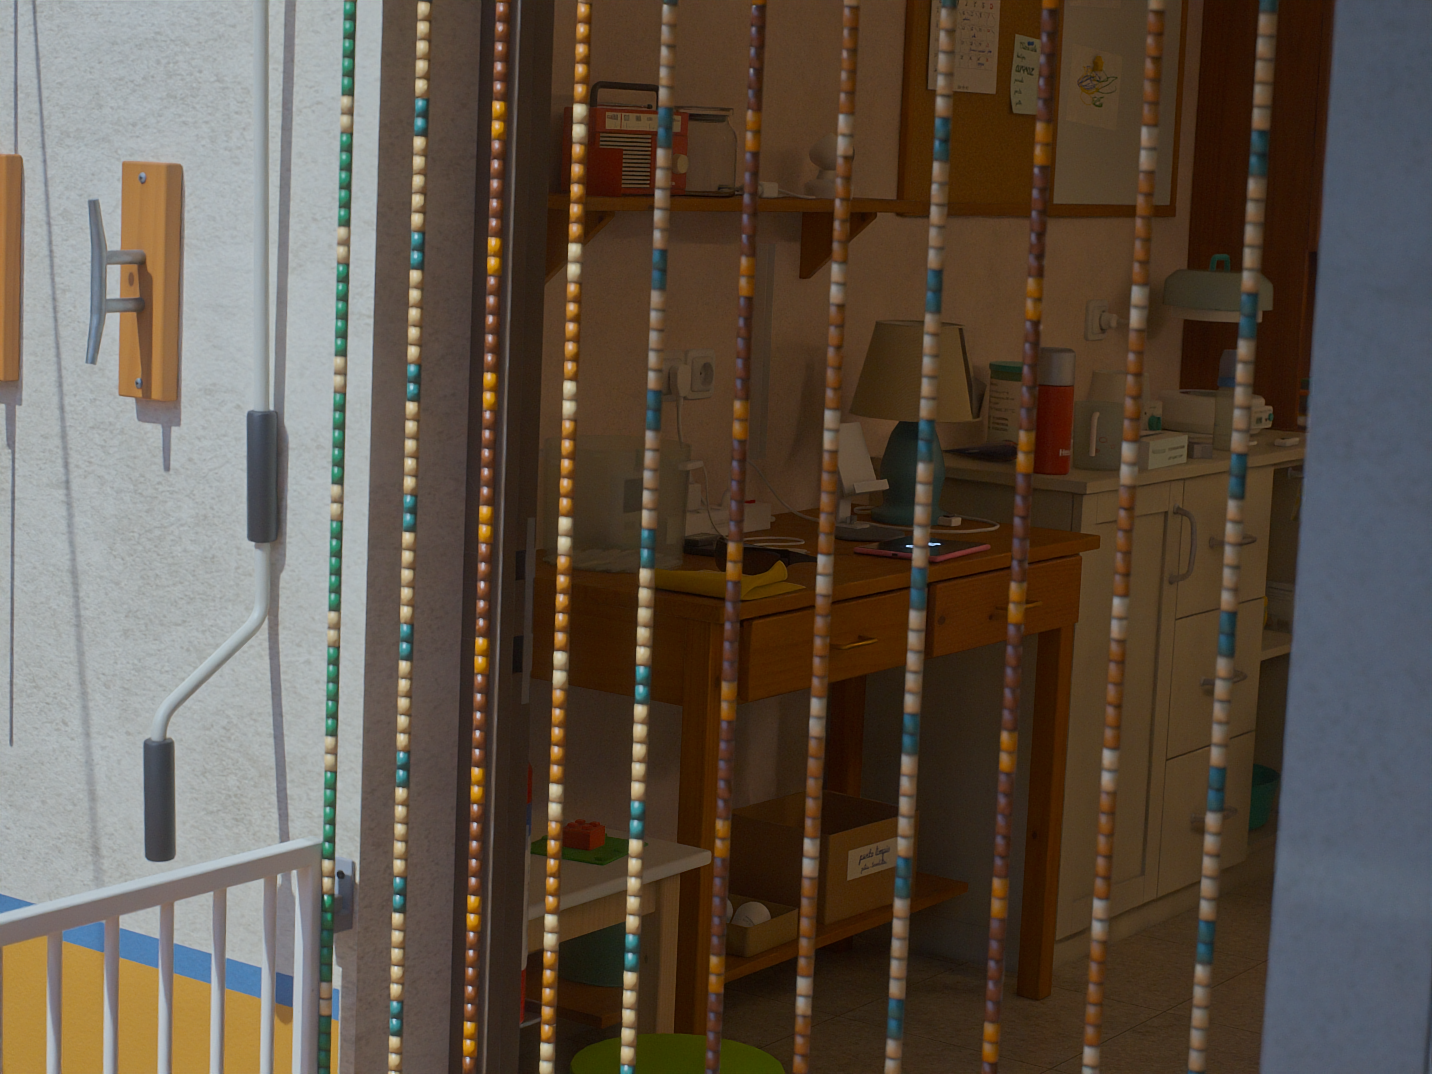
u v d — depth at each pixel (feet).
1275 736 19.475
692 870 13.037
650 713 15.198
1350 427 4.936
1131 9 18.651
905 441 15.695
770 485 15.416
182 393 8.687
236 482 8.586
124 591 8.912
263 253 8.320
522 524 8.721
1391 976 4.979
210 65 8.500
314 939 8.335
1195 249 19.767
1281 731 19.445
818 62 15.799
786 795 16.386
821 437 16.257
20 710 9.247
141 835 8.965
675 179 14.152
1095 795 16.521
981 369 17.656
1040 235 6.767
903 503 15.725
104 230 8.825
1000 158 17.476
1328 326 4.943
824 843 15.172
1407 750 4.926
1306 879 5.058
